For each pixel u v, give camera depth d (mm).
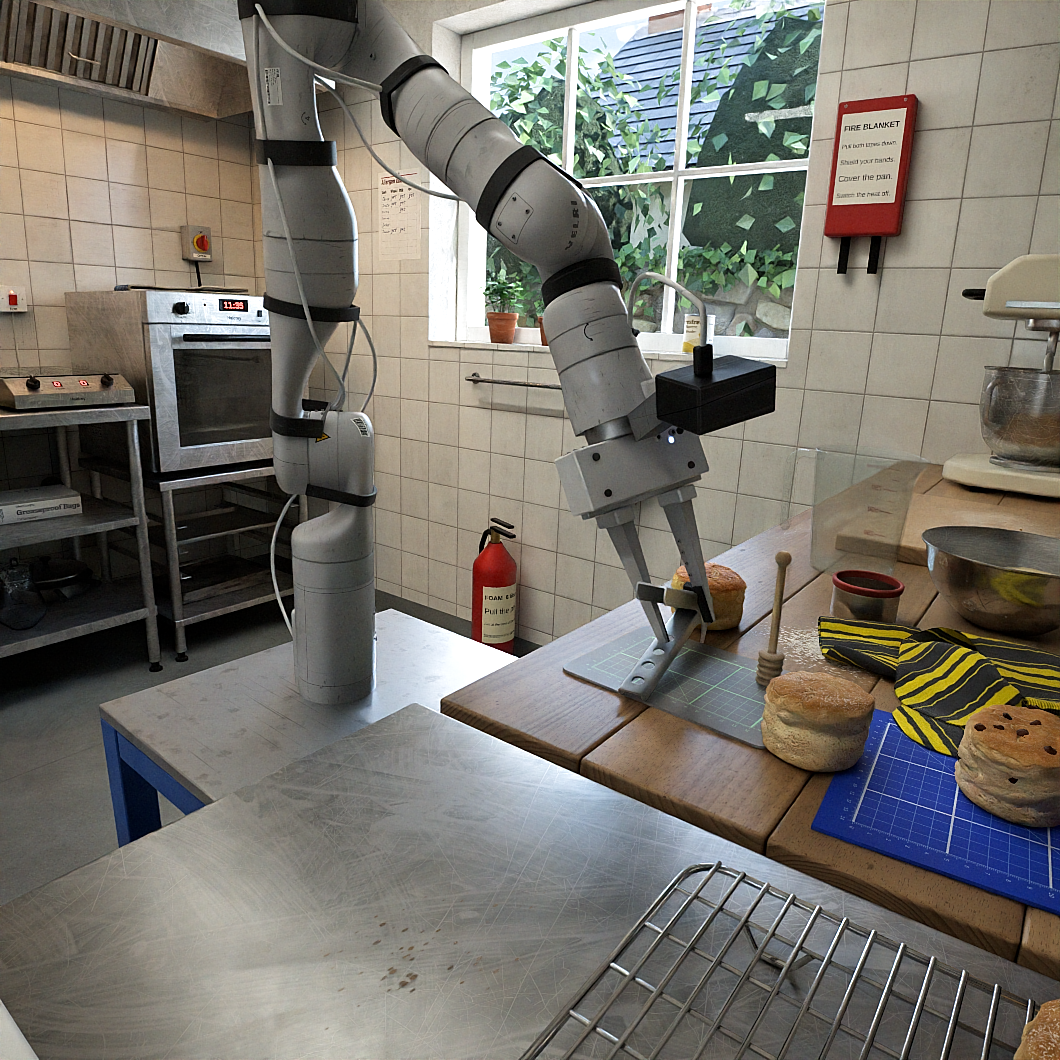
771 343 2100
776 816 438
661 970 327
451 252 2694
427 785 456
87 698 2333
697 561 623
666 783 467
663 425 558
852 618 739
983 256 1633
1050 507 1341
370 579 859
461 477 2716
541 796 449
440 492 2795
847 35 1707
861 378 1839
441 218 2624
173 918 343
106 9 1872
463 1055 284
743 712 554
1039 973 329
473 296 2751
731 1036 279
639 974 324
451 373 2651
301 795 440
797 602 799
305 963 323
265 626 2951
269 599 2860
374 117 2644
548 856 398
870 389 1831
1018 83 1531
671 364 2139
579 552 2461
